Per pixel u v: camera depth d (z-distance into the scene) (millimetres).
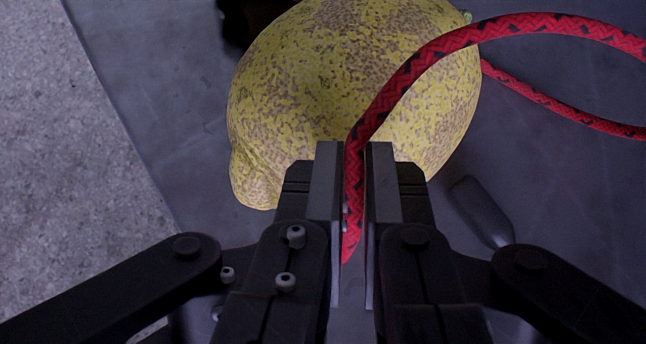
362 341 173
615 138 192
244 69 169
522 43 219
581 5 223
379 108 119
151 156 219
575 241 177
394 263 82
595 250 174
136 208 1102
